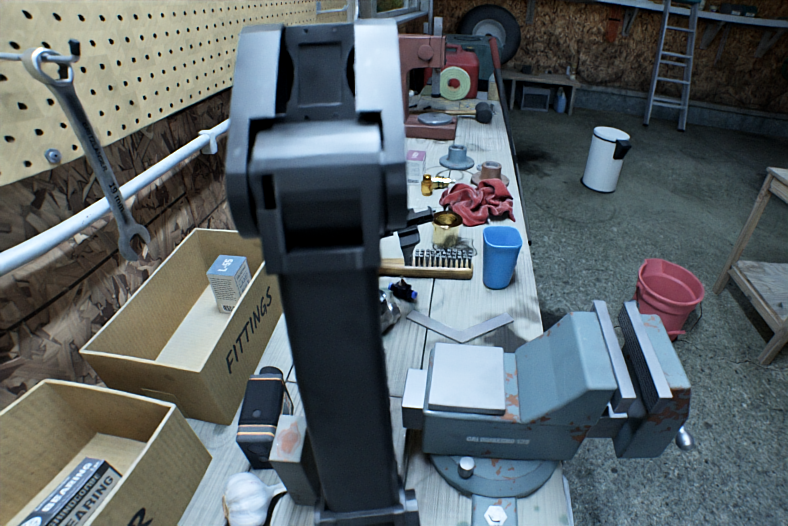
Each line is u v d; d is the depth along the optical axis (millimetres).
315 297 195
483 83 4919
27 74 330
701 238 2368
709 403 1340
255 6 715
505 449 397
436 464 416
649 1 4037
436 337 606
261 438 372
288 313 196
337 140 180
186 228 630
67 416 380
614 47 4605
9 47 318
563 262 2100
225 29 629
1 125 315
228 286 577
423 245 811
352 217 186
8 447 336
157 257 558
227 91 708
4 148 318
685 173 3298
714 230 2464
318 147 177
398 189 185
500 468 402
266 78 182
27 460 350
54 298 388
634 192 2883
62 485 319
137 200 506
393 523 255
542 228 2382
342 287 196
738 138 4499
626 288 1929
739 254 1751
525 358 418
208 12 574
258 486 351
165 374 397
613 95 4830
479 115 1497
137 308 479
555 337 402
